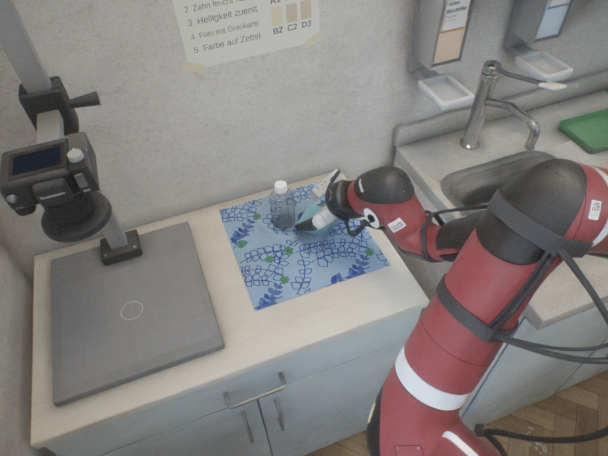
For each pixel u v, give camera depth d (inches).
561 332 43.80
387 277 42.26
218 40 37.32
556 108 56.21
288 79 42.20
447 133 53.73
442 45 41.29
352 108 47.25
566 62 53.87
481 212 30.25
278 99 43.32
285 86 42.60
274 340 38.42
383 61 44.56
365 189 35.54
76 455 37.98
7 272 42.93
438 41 40.82
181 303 40.19
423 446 24.45
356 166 53.46
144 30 34.81
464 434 25.07
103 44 34.47
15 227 42.82
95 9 32.67
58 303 40.70
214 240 46.10
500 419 66.07
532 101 55.23
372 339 42.88
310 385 45.22
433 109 51.48
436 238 33.27
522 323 39.73
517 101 54.27
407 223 35.10
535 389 57.30
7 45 28.46
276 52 39.91
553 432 64.61
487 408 55.14
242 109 42.68
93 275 42.64
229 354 37.73
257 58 39.67
